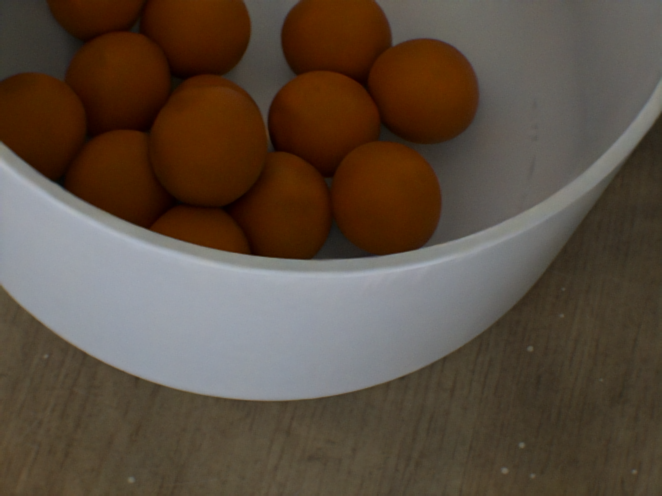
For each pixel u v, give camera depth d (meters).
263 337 0.554
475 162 0.735
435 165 0.739
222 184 0.649
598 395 0.715
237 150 0.645
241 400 0.707
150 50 0.694
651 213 0.753
